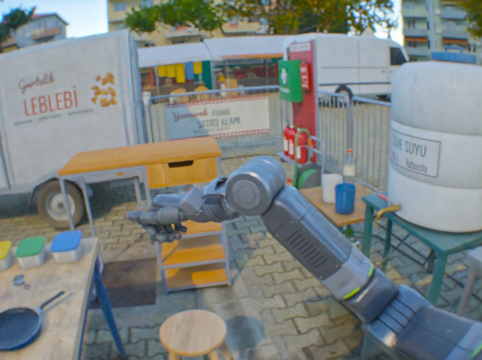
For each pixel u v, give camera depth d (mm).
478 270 1070
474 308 1915
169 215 545
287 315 2154
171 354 1373
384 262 2392
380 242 2935
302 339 1928
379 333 439
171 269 2632
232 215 505
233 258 2892
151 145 2503
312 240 467
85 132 3442
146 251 3044
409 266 2524
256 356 1829
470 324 294
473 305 1945
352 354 1761
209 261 2414
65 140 3406
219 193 461
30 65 3070
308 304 2242
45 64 3116
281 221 477
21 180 3379
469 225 1467
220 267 2637
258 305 2276
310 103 3356
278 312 2190
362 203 2402
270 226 487
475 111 1304
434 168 1477
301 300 2291
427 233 1555
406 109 1546
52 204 3453
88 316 2165
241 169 473
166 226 617
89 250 1502
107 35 3209
